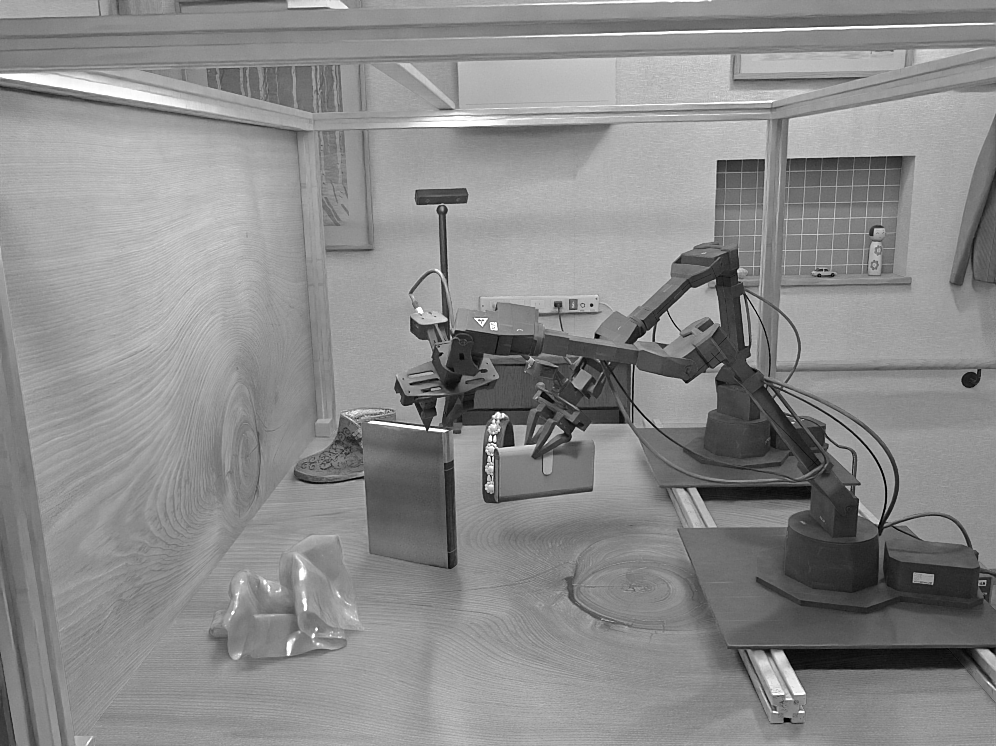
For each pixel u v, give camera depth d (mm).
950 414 2901
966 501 2968
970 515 2979
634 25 745
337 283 2877
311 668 1190
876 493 2973
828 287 2821
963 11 732
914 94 1334
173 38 757
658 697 1107
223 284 1565
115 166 1157
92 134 1097
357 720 1075
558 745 1020
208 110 1390
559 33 748
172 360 1334
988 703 1080
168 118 1333
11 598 884
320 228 2143
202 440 1452
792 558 1287
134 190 1213
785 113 1943
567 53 744
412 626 1292
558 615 1314
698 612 1314
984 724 1040
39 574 895
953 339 2844
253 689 1144
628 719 1065
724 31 736
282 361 1936
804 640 1142
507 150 2760
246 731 1059
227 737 1049
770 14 732
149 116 1265
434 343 1293
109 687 1118
